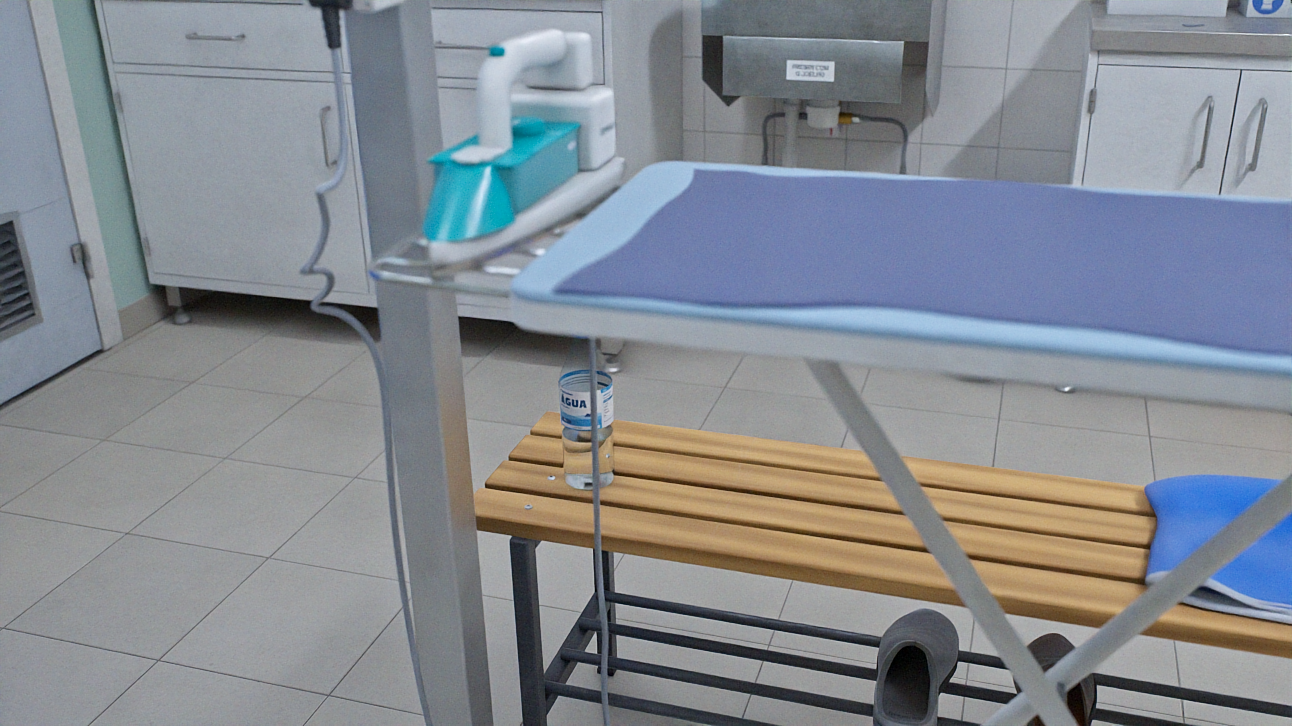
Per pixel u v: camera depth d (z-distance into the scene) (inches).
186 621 79.39
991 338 29.32
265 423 105.52
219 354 119.49
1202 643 49.49
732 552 54.74
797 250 35.18
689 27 118.62
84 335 118.21
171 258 122.38
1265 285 31.82
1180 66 94.00
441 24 103.75
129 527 90.22
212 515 91.57
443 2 102.91
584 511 58.18
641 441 64.62
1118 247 34.93
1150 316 30.12
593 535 56.56
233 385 112.85
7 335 109.08
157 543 88.12
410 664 74.92
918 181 41.47
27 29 107.65
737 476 61.00
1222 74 93.33
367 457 99.50
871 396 108.22
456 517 51.83
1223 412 104.09
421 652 54.84
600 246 35.96
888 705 59.93
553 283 33.16
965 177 116.33
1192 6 98.71
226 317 128.48
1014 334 29.34
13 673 74.83
